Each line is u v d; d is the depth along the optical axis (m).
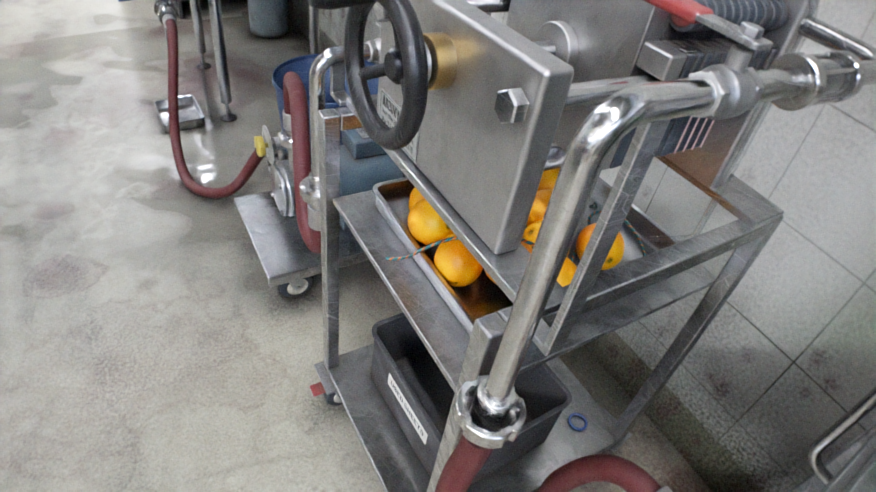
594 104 0.443
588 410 1.066
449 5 0.465
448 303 0.634
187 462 1.006
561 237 0.307
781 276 0.851
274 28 2.611
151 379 1.132
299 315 1.322
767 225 0.630
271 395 1.144
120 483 0.952
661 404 1.170
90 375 1.115
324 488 1.007
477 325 0.453
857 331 0.752
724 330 0.978
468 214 0.520
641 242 0.777
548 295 0.344
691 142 0.626
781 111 0.783
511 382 0.410
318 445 1.072
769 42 0.282
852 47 0.466
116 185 1.619
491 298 0.658
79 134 1.810
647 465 1.122
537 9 0.568
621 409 1.226
